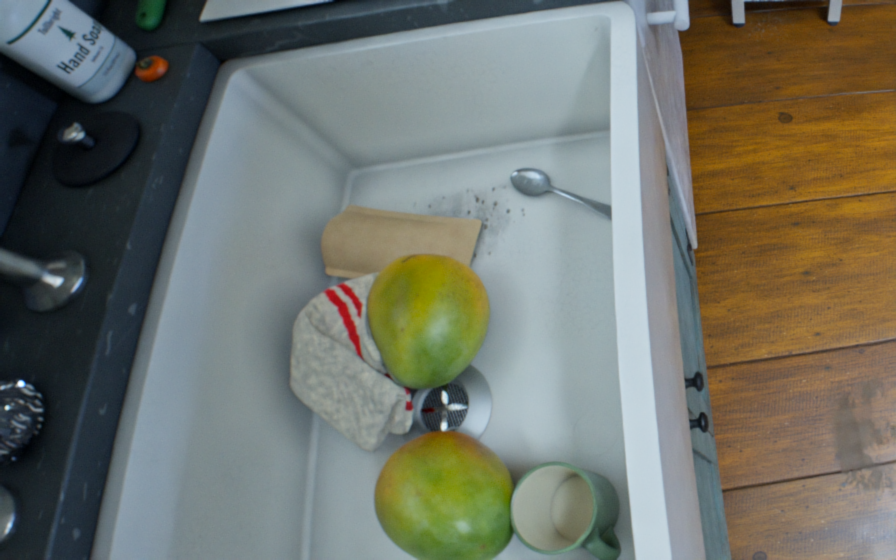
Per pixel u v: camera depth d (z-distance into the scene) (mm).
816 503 1249
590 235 707
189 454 436
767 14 1752
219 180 502
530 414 622
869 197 1537
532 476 518
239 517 475
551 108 699
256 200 548
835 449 1295
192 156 486
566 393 635
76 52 428
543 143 749
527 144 746
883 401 1344
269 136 573
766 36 1716
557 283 681
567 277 685
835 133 1602
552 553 489
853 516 1245
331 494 568
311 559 542
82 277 397
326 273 626
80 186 430
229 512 465
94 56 442
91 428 370
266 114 570
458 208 706
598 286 684
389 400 553
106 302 396
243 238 526
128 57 474
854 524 1239
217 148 502
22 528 331
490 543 472
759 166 1543
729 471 1259
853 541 1225
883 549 1224
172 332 437
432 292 553
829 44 1723
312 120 617
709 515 931
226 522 460
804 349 1374
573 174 736
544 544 511
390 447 593
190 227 466
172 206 460
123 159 438
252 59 533
